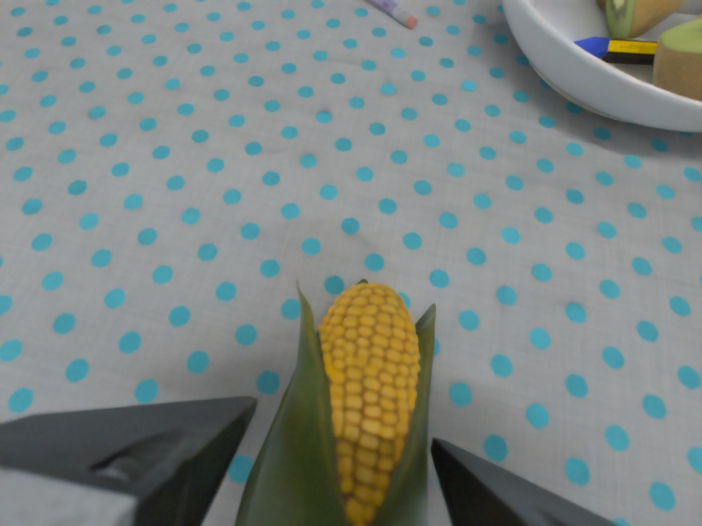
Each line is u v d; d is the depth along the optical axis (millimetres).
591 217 162
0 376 131
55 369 132
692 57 127
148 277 147
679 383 134
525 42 166
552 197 166
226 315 141
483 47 205
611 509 118
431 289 147
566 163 174
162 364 133
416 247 154
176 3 216
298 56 200
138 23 208
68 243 152
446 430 126
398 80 194
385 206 162
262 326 140
